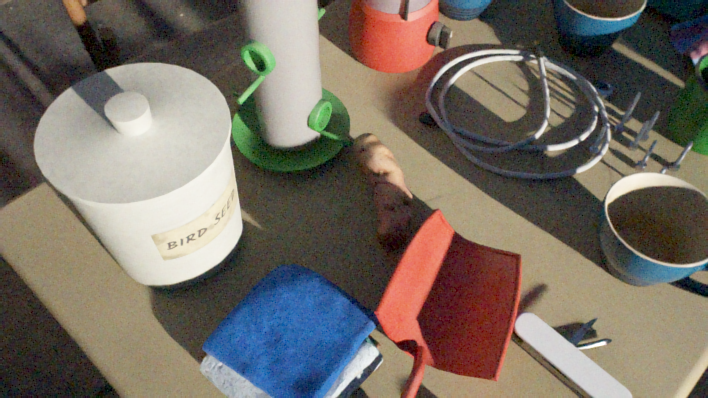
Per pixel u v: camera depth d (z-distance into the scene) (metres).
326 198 0.656
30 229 0.628
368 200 0.655
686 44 0.797
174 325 0.570
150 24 1.910
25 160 1.598
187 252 0.541
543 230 0.637
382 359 0.543
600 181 0.675
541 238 0.631
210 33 1.202
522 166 0.685
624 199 0.610
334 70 0.769
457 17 0.819
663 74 0.771
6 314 1.356
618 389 0.525
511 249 0.623
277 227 0.634
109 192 0.461
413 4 0.714
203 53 1.169
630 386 0.546
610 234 0.555
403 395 0.509
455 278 0.593
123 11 1.941
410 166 0.683
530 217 0.646
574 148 0.701
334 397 0.508
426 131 0.713
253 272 0.603
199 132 0.496
